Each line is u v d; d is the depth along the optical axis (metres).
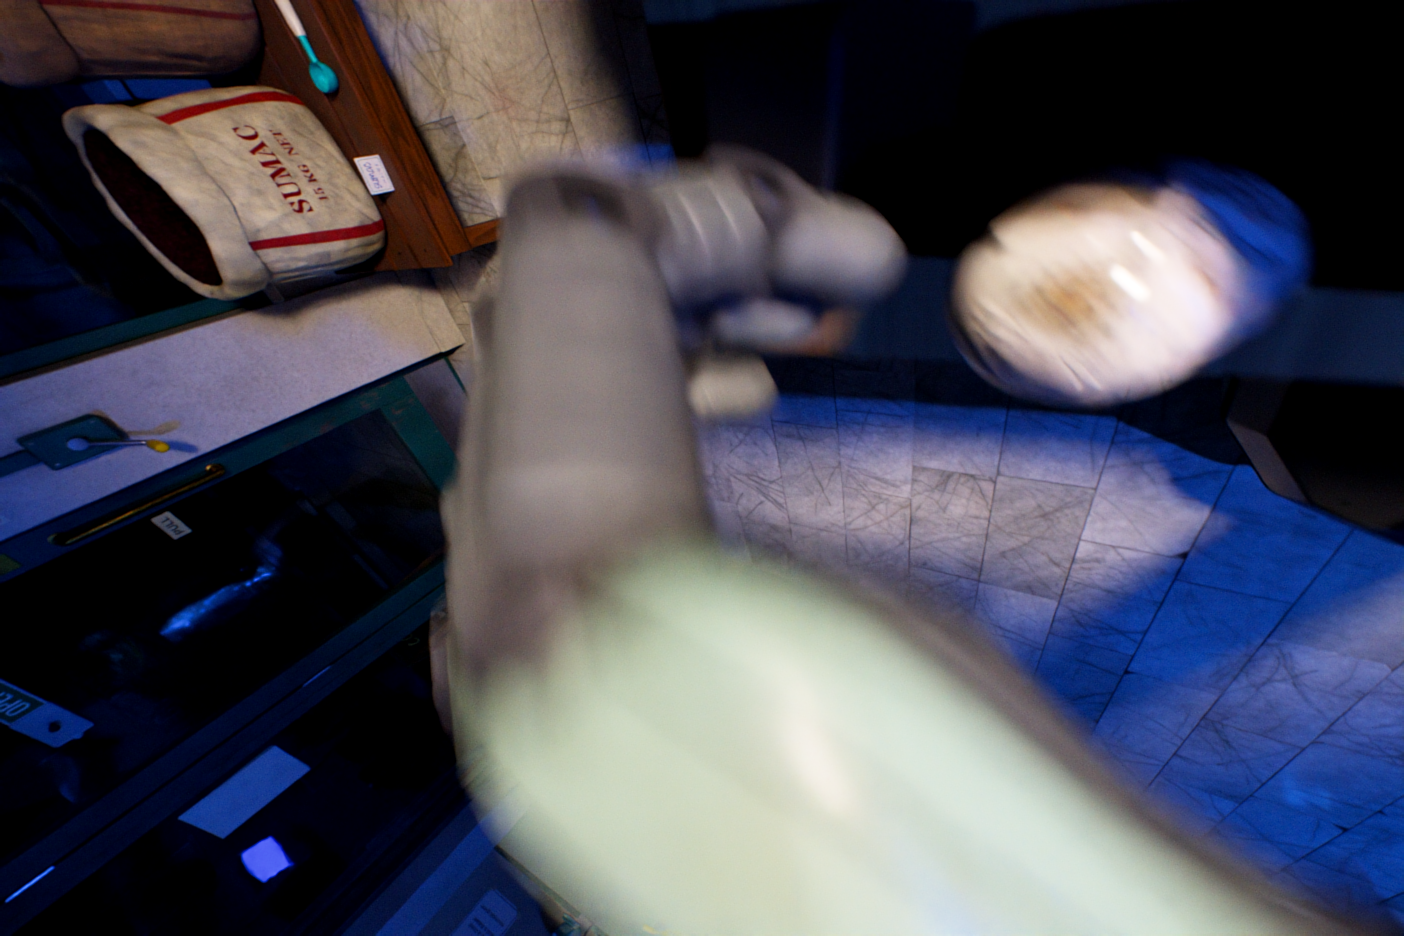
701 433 1.642
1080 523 1.195
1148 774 1.642
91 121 0.954
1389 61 0.163
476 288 1.730
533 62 1.128
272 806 9.332
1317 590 1.034
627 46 1.013
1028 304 0.112
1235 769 1.447
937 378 1.139
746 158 0.088
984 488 1.261
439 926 2.500
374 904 2.409
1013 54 0.202
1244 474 0.965
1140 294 0.103
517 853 2.705
